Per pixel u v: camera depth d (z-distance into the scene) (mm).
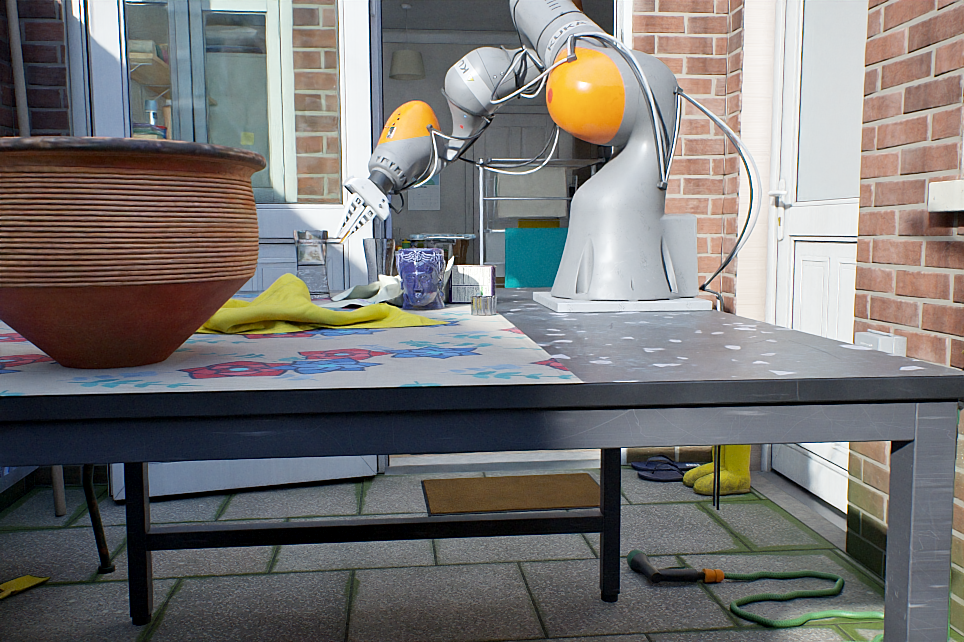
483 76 1873
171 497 3028
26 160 770
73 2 3055
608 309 1471
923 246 2104
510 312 1477
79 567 2407
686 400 807
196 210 828
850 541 2454
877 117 2289
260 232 2980
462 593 2214
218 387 776
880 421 838
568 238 1581
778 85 3134
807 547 2529
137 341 863
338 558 2455
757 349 1011
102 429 767
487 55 1881
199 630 2022
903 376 827
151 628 2037
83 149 761
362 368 879
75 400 753
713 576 2261
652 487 3114
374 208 1907
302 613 2106
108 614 2111
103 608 2145
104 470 3190
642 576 2320
